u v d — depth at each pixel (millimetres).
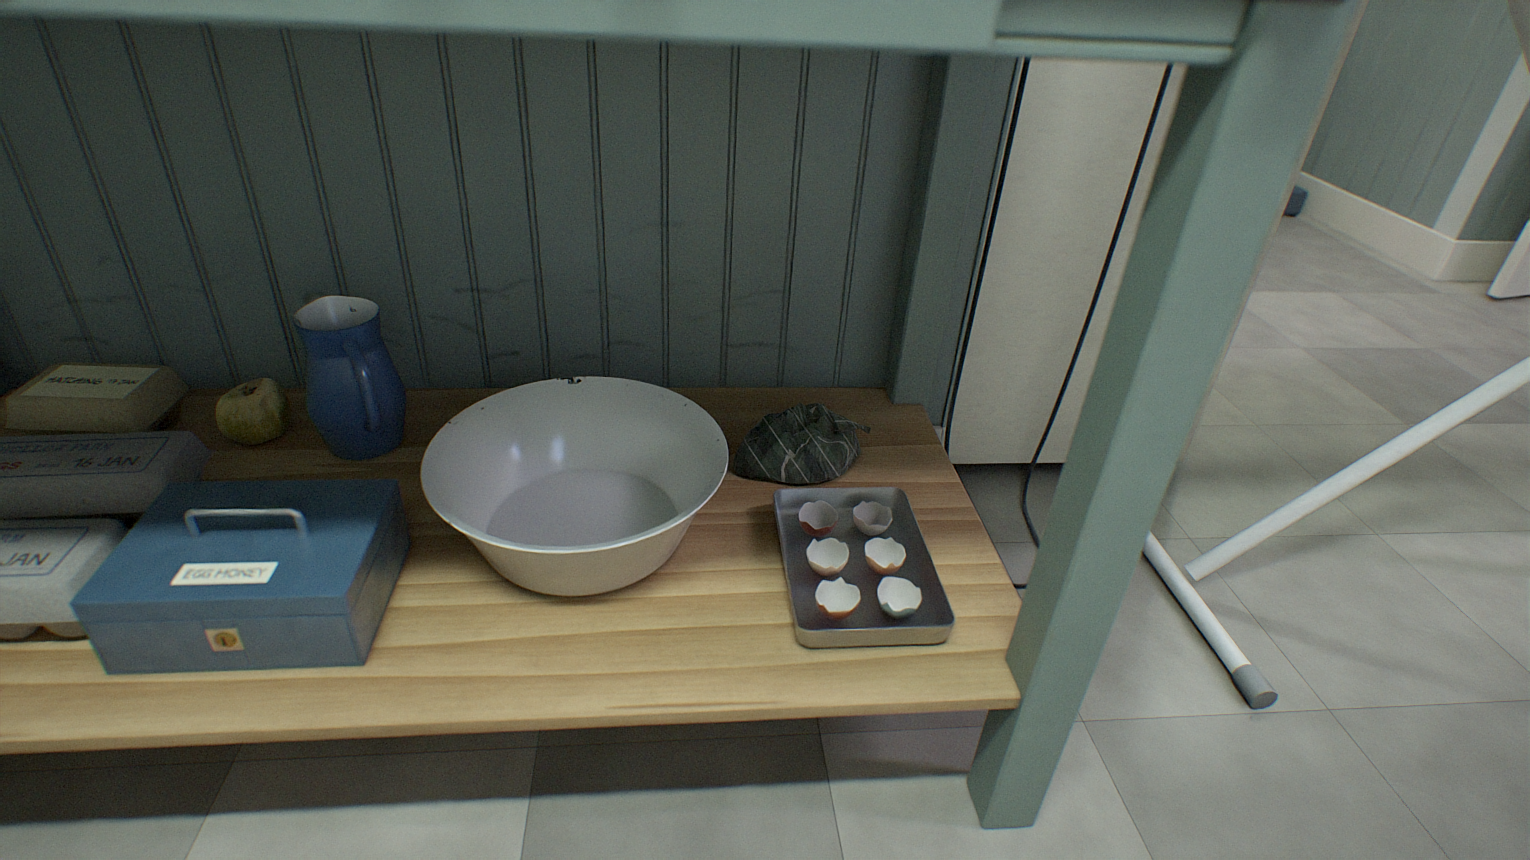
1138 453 584
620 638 763
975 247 1107
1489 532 1282
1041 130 1033
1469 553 1235
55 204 969
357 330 895
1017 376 1225
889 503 940
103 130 932
